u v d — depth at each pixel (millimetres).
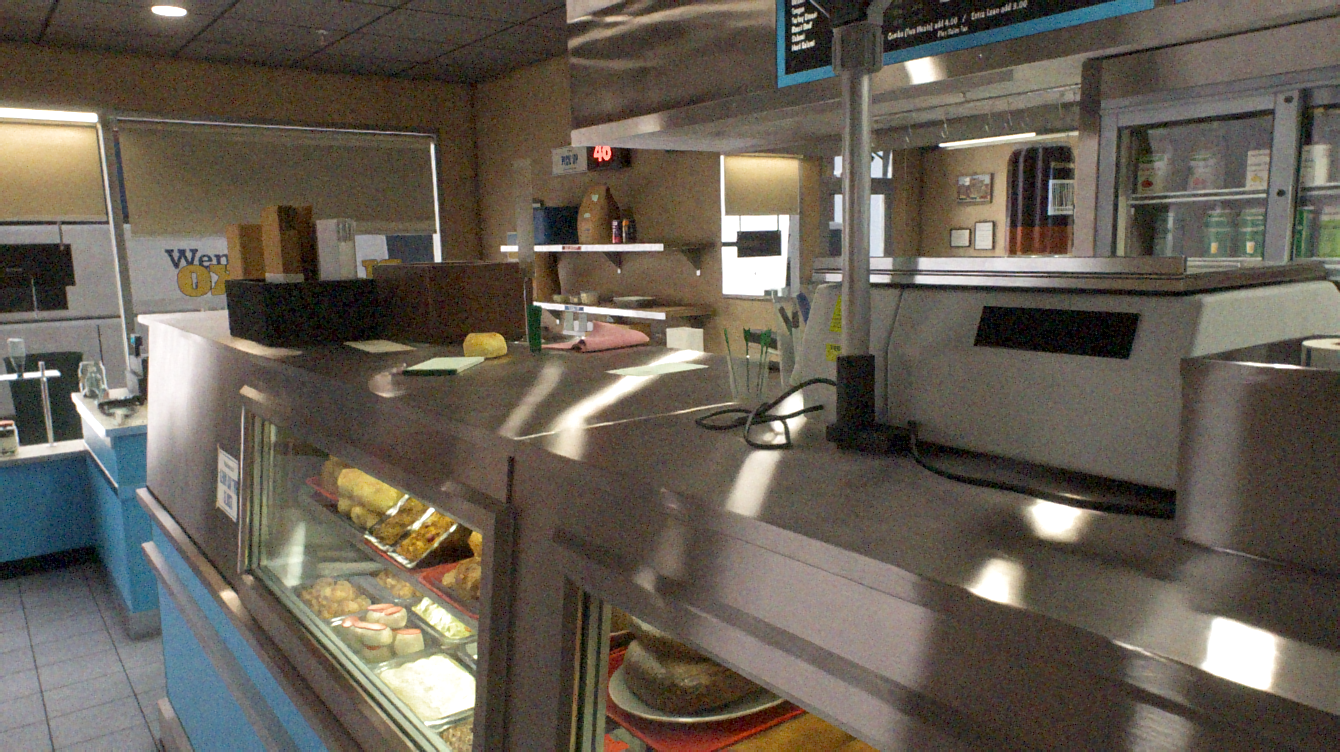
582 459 930
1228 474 618
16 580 4914
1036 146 971
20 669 3876
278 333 2071
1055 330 795
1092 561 615
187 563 2491
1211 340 723
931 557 628
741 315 4452
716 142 4017
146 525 4097
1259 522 607
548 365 1630
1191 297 722
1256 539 610
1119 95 2226
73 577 4927
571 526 995
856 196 890
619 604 904
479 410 1214
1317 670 464
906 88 2618
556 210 5342
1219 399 618
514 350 1865
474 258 6564
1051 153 964
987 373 841
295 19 4524
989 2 2371
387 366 1672
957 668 611
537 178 5858
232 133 5580
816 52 2846
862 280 901
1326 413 571
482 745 1134
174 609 2973
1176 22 2016
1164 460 725
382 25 4671
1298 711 434
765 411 1014
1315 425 577
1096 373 761
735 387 1344
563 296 5400
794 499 772
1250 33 2001
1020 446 823
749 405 1200
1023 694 574
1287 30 1948
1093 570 599
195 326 2616
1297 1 1843
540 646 1059
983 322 851
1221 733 487
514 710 1108
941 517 714
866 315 908
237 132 5560
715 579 806
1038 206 973
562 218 5372
